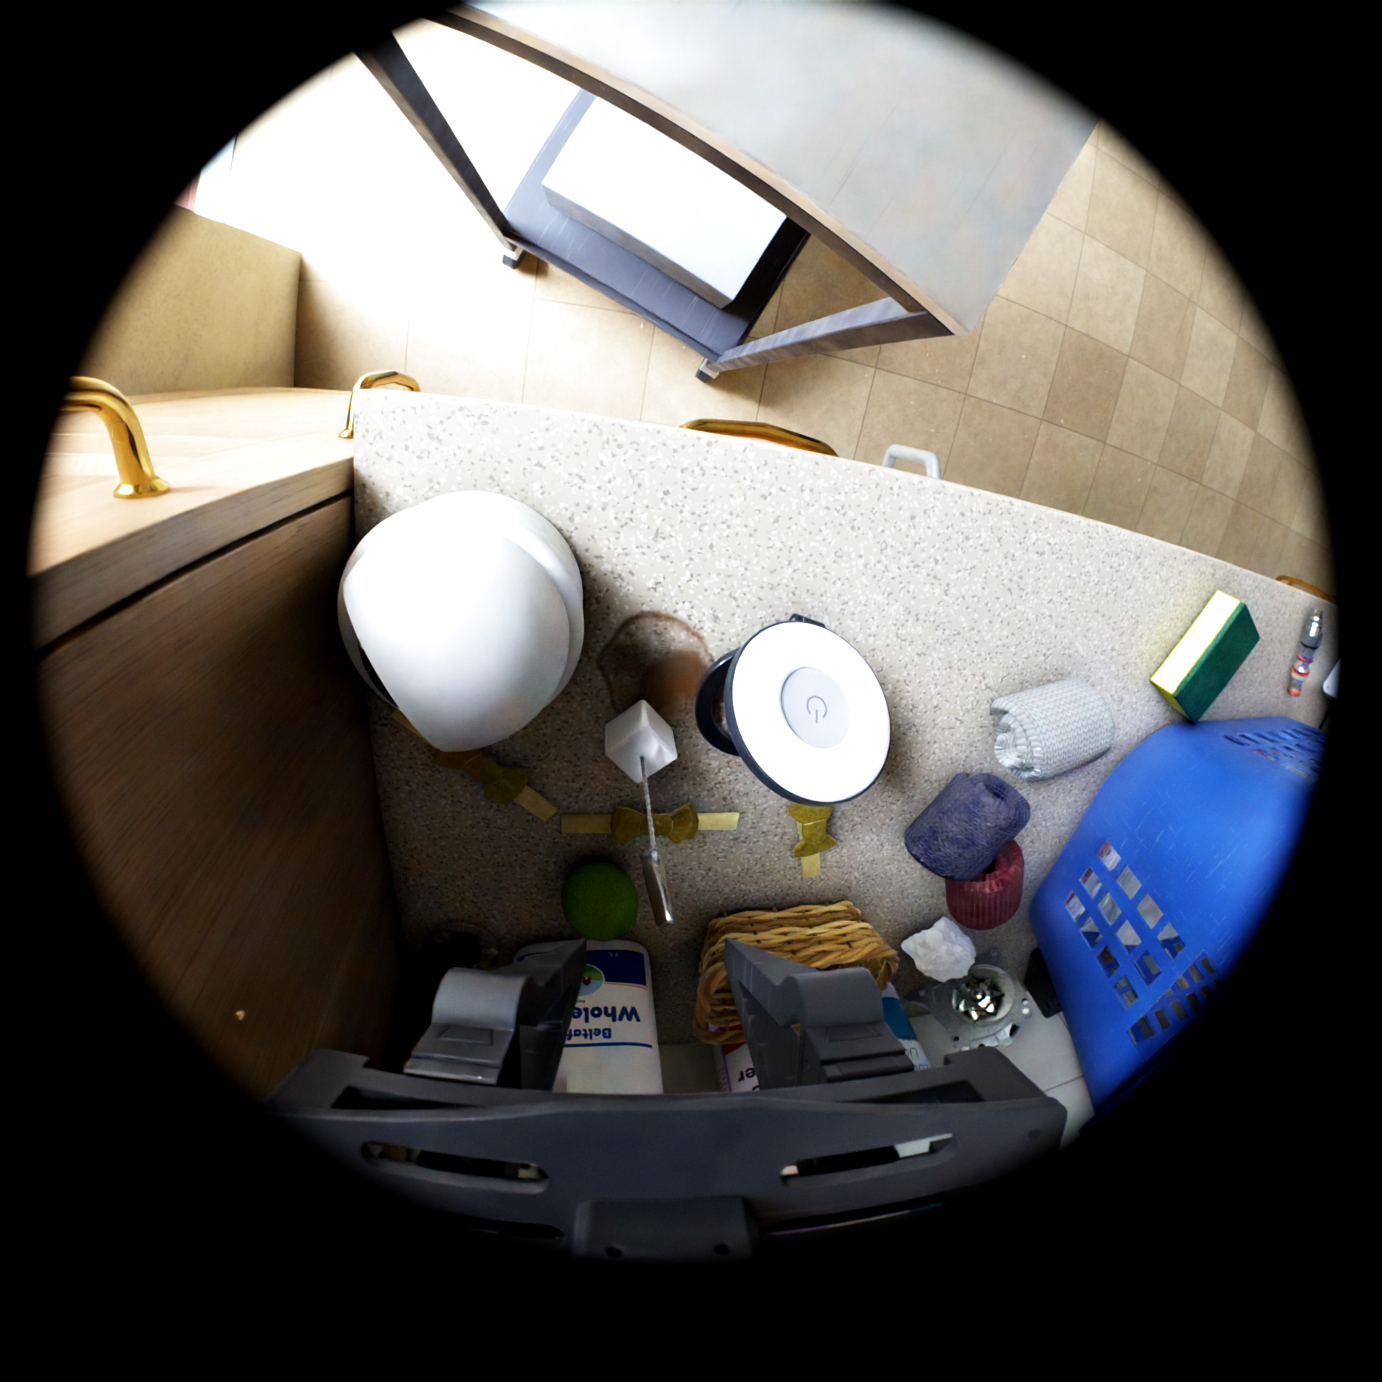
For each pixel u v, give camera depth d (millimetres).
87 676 101
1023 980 592
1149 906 477
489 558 207
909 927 480
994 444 1233
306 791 236
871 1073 90
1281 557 1547
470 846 364
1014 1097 75
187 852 143
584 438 266
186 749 145
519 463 266
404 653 186
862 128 226
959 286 266
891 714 364
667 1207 63
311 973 231
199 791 152
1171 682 372
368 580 193
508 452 263
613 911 337
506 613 202
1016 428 1222
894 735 372
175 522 134
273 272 804
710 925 417
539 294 986
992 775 399
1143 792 389
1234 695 431
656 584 302
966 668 357
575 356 1045
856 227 248
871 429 1183
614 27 193
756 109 218
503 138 849
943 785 401
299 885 226
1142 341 1159
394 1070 354
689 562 300
